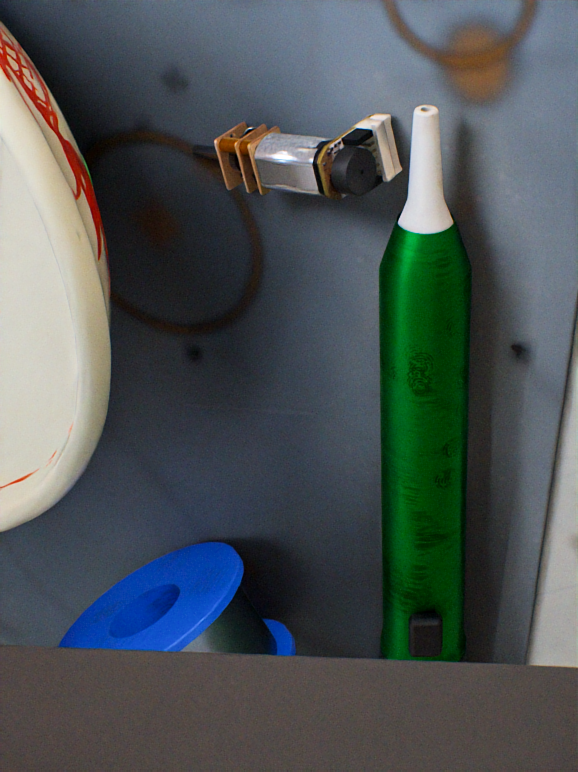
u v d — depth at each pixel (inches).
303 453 16.47
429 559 15.56
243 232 15.28
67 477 14.43
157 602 17.43
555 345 14.57
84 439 13.99
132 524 18.04
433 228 13.80
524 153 13.67
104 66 14.90
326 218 14.82
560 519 15.73
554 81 13.22
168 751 4.70
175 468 17.30
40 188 12.49
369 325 15.28
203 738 4.76
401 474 15.09
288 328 15.68
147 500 17.74
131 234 15.83
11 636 19.97
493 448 15.47
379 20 13.55
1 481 15.61
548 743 4.81
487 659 16.98
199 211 15.35
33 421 15.50
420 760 4.71
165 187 15.36
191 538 17.78
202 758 4.67
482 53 13.33
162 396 16.82
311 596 17.52
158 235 15.70
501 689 5.05
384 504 15.52
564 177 13.65
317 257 15.10
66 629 19.48
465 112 13.69
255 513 17.19
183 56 14.50
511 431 15.28
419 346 14.24
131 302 16.30
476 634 16.86
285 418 16.31
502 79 13.38
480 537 16.13
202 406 16.67
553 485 15.55
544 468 15.36
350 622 17.50
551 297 14.32
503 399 15.12
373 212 14.59
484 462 15.61
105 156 15.45
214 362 16.29
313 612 17.64
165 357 16.51
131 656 5.13
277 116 14.45
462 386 14.65
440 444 14.84
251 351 16.02
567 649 16.60
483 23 13.19
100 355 13.36
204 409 16.68
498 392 15.10
